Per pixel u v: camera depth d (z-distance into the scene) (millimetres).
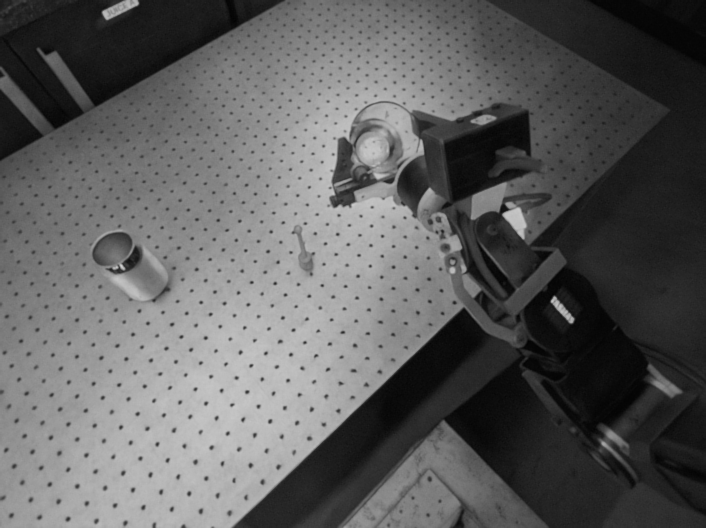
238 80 893
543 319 340
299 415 605
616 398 354
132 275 610
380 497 797
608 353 355
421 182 401
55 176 796
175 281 698
